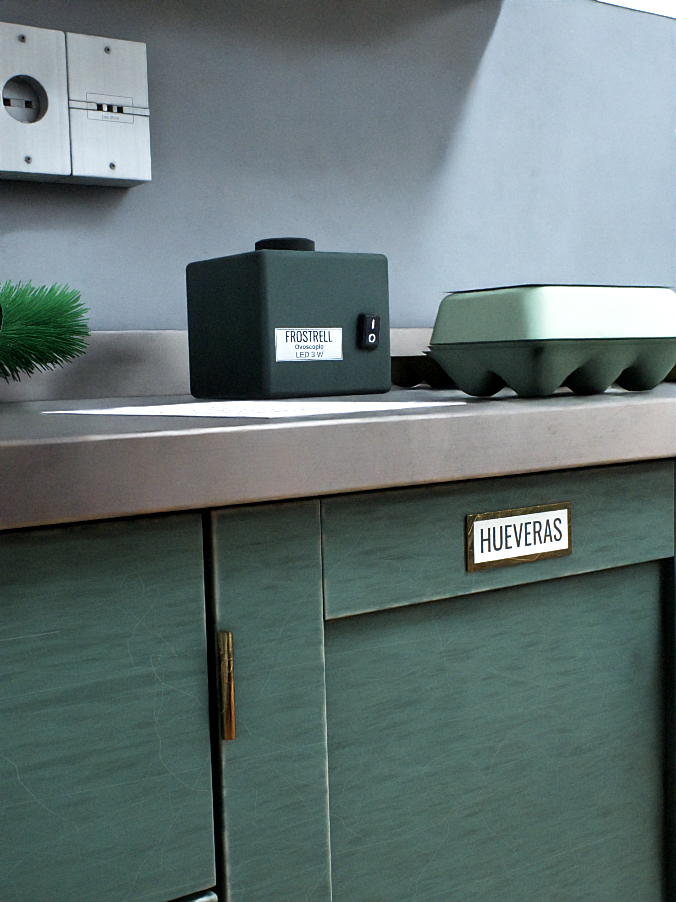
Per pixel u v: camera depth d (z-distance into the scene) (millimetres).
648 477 701
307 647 562
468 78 1298
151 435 488
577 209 1406
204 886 535
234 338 890
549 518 651
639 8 1451
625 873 717
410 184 1258
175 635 521
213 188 1120
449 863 633
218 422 539
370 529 581
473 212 1311
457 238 1299
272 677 552
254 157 1144
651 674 723
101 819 504
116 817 508
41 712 486
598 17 1412
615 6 1428
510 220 1344
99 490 475
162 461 491
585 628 686
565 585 675
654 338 815
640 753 720
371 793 599
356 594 578
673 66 1495
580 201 1409
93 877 503
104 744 503
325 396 897
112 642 503
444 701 625
